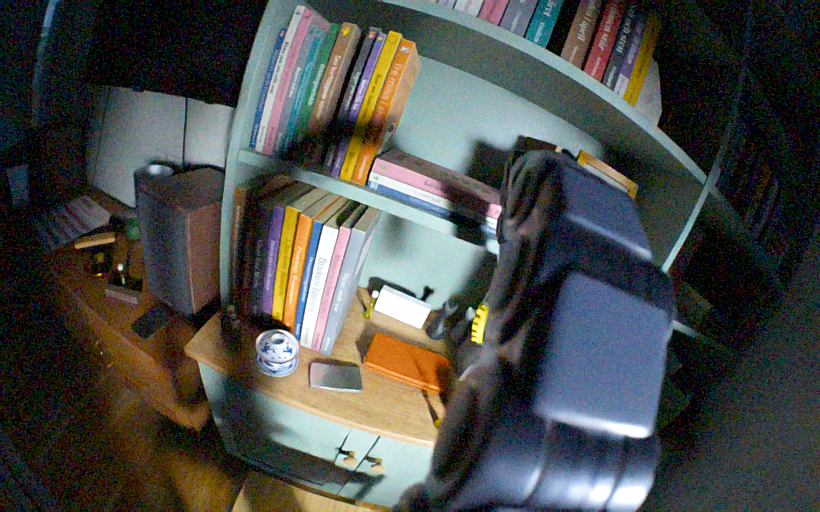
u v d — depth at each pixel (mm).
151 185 445
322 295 497
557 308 66
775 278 383
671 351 717
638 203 519
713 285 613
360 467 564
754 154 294
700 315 487
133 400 664
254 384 432
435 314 828
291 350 468
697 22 223
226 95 556
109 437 487
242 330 520
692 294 530
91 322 439
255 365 466
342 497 754
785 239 341
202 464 636
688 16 228
